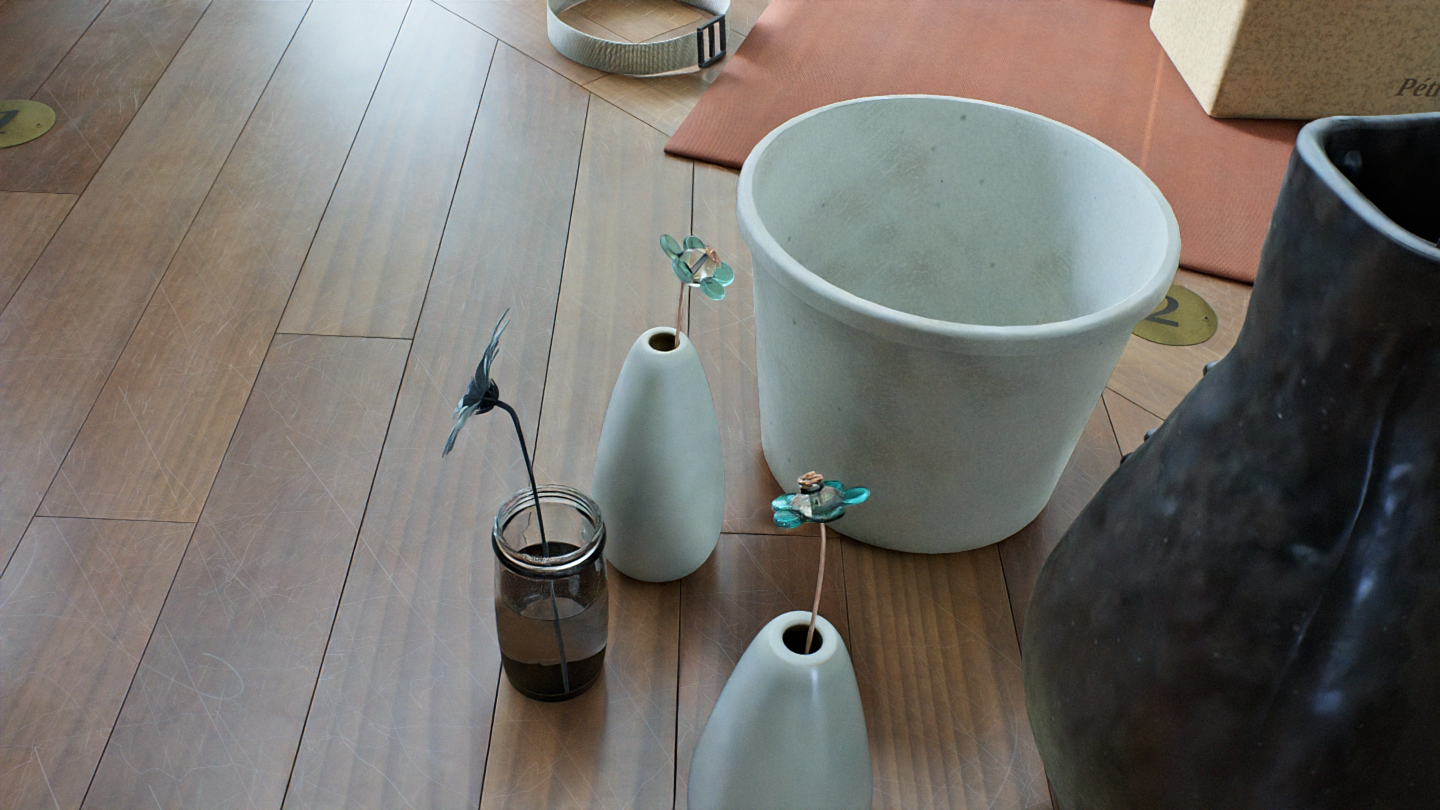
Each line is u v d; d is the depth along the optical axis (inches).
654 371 21.27
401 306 29.57
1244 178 35.42
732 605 23.57
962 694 22.37
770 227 25.08
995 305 27.63
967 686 22.50
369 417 26.77
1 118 34.57
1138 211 23.94
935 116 25.95
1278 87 37.01
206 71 37.19
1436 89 37.25
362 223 31.94
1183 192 34.71
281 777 20.49
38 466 25.25
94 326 28.49
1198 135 37.07
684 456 22.00
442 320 29.27
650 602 23.52
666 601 23.55
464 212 32.53
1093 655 16.34
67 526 24.14
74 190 32.37
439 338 28.79
